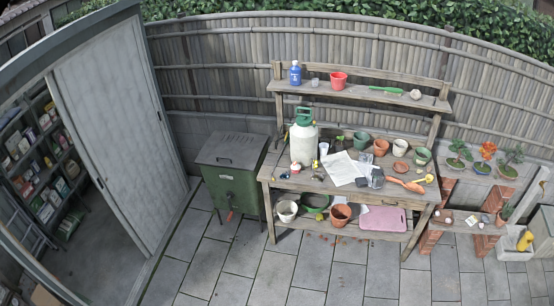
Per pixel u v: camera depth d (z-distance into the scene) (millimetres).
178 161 2720
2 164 1566
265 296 2170
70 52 1206
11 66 756
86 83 1418
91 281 2179
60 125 2528
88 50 1355
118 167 1877
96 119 1578
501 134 1966
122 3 1390
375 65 1935
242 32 1963
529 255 2023
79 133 1445
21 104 1824
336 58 1970
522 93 1671
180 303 2105
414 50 1771
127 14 1583
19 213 1954
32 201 2059
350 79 2066
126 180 1986
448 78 1829
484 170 1889
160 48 2183
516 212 2228
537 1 2439
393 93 1747
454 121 2057
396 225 2221
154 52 2213
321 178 1904
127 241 2545
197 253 2470
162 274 2300
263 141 2243
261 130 2557
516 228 2306
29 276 2092
